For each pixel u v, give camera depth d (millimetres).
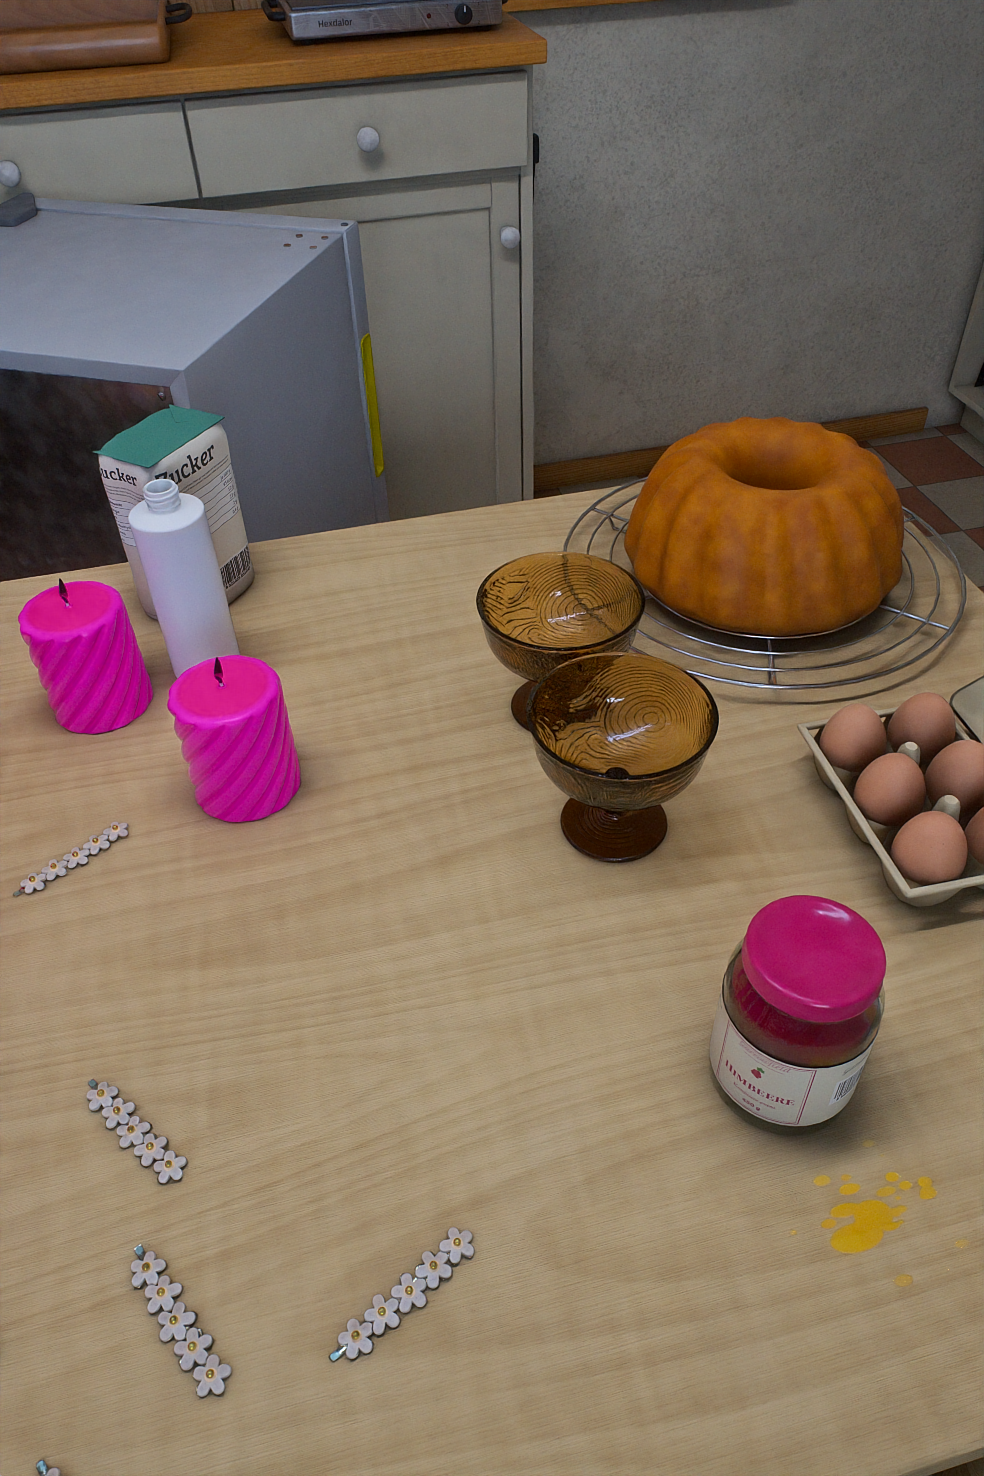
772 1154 542
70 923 661
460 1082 575
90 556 1230
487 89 1559
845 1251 505
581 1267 504
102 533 1200
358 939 646
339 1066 584
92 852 698
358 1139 553
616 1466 446
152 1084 579
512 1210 524
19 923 662
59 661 742
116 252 1273
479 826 711
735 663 830
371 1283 501
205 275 1209
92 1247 516
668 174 2124
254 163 1547
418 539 971
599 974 624
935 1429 452
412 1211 525
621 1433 454
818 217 2259
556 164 2059
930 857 621
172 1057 591
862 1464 444
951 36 2084
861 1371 469
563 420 2426
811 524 780
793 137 2137
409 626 875
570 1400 464
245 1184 537
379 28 1523
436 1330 486
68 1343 485
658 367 2398
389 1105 567
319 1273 505
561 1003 610
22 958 642
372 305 1754
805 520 782
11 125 1445
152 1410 465
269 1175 540
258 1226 522
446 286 1764
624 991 615
